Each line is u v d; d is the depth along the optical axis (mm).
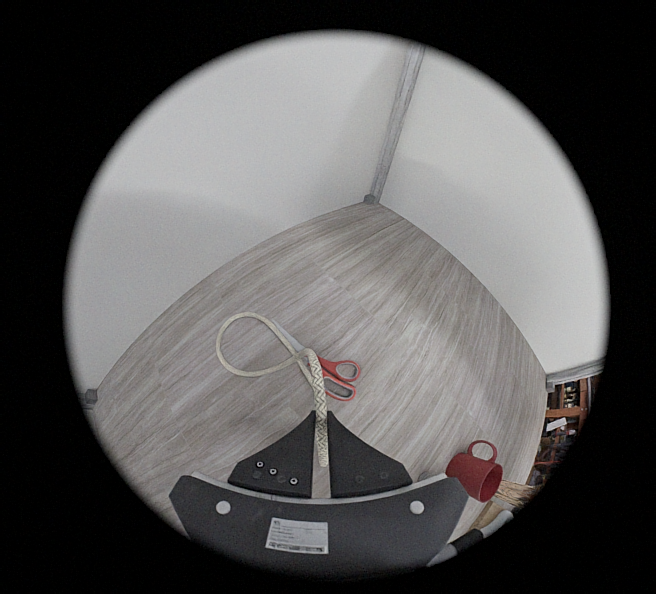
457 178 304
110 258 91
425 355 290
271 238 401
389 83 155
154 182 99
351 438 76
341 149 307
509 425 202
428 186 394
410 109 227
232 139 145
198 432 164
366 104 206
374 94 182
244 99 95
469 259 439
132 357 181
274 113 146
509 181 187
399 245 451
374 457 58
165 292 237
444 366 281
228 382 222
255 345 263
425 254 452
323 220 466
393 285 367
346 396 241
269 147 203
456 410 234
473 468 124
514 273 315
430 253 460
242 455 164
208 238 259
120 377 145
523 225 222
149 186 96
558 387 888
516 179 167
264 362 251
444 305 361
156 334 226
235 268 340
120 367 155
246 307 296
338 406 232
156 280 203
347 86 146
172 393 182
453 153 257
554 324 225
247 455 167
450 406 239
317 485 157
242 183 229
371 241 439
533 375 277
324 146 273
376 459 57
